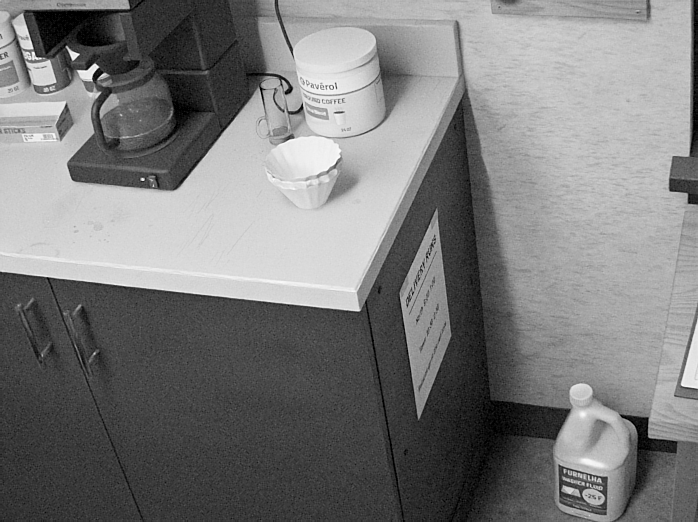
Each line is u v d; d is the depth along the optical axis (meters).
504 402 2.475
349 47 1.841
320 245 1.665
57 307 1.844
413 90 1.980
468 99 2.044
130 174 1.836
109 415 1.979
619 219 2.094
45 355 1.888
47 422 2.059
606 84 1.933
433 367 2.002
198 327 1.759
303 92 1.871
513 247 2.215
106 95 1.783
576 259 2.183
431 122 1.888
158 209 1.802
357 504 1.905
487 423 2.455
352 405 1.754
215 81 1.911
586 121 1.991
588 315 2.257
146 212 1.801
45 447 2.114
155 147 1.861
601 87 1.940
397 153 1.828
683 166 1.940
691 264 1.816
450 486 2.206
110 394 1.940
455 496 2.254
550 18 1.892
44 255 1.749
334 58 1.818
